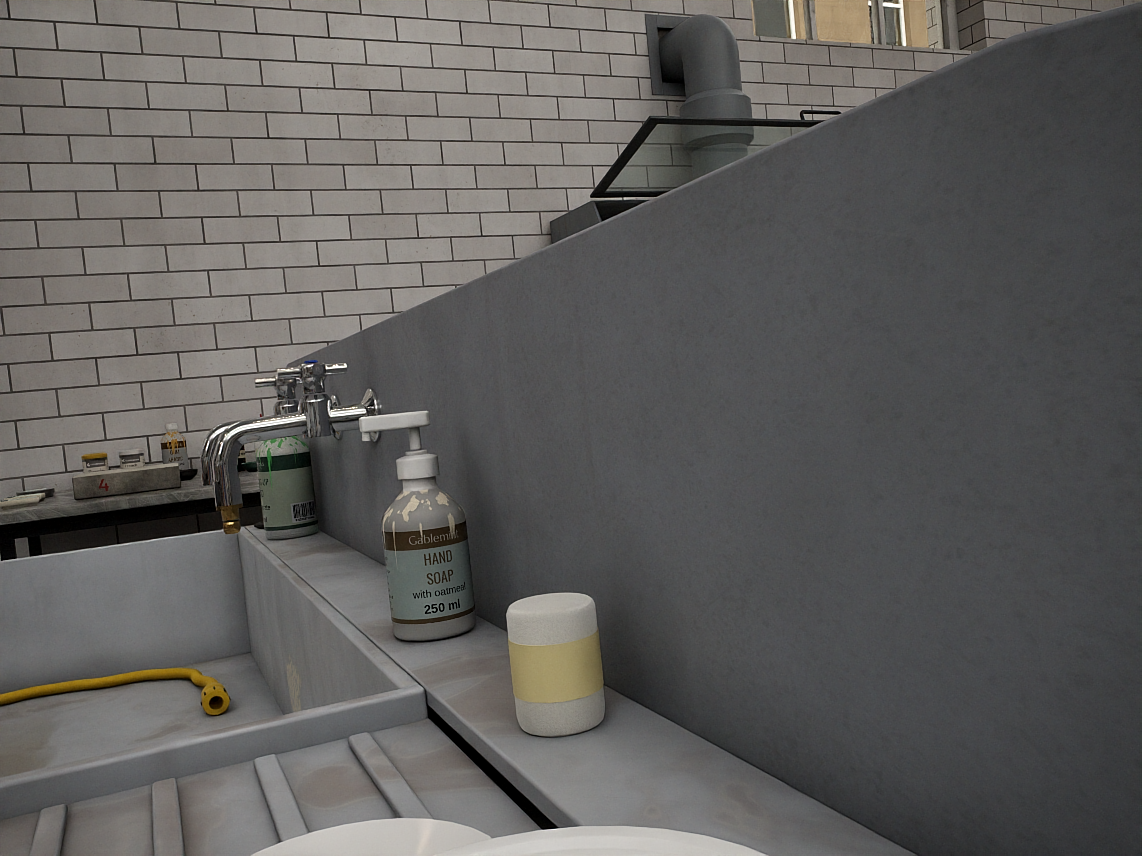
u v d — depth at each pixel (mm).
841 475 344
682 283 427
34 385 2939
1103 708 258
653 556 479
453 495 779
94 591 1461
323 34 3289
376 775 479
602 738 464
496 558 699
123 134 3038
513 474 648
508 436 648
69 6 2977
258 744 537
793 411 365
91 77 3002
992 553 286
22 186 2926
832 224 334
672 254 432
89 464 2878
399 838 356
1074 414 256
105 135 3018
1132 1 4941
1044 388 263
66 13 2974
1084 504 256
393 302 3387
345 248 3319
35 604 1429
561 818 393
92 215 3003
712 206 399
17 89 2921
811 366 352
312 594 909
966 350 286
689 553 447
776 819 363
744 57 3983
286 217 3240
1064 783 272
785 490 375
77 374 2986
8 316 2911
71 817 480
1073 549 261
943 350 294
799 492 367
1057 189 253
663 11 3828
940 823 318
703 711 451
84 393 2994
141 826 460
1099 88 240
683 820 370
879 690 338
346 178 3321
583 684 472
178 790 501
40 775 494
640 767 425
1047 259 258
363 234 3345
